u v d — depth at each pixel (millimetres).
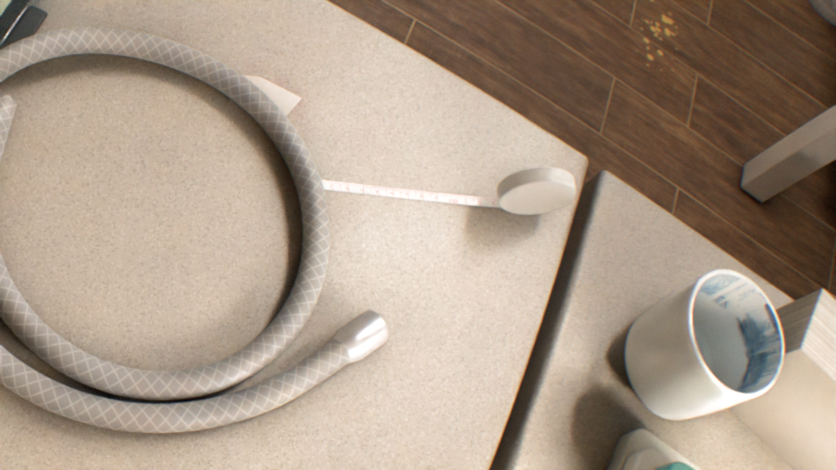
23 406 547
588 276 607
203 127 613
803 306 527
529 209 605
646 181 1718
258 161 609
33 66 615
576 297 601
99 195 591
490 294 595
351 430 559
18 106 605
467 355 580
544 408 574
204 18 639
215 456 547
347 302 584
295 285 573
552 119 1737
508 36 1789
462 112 637
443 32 1772
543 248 610
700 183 1733
